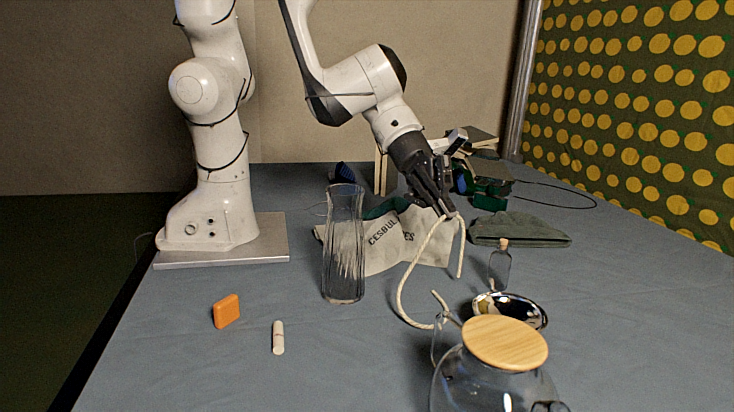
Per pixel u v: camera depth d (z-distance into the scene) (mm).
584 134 1441
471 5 1823
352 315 720
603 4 1339
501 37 1895
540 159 1681
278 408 528
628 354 648
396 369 600
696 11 1051
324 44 1768
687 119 1084
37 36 3091
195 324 682
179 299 747
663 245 1040
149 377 570
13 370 1627
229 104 811
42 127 3302
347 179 1434
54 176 3440
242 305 736
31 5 3021
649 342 678
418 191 771
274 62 1757
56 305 2037
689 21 1069
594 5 1375
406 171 797
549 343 667
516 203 1302
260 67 1753
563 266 917
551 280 857
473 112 1993
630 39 1244
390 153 791
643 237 1084
